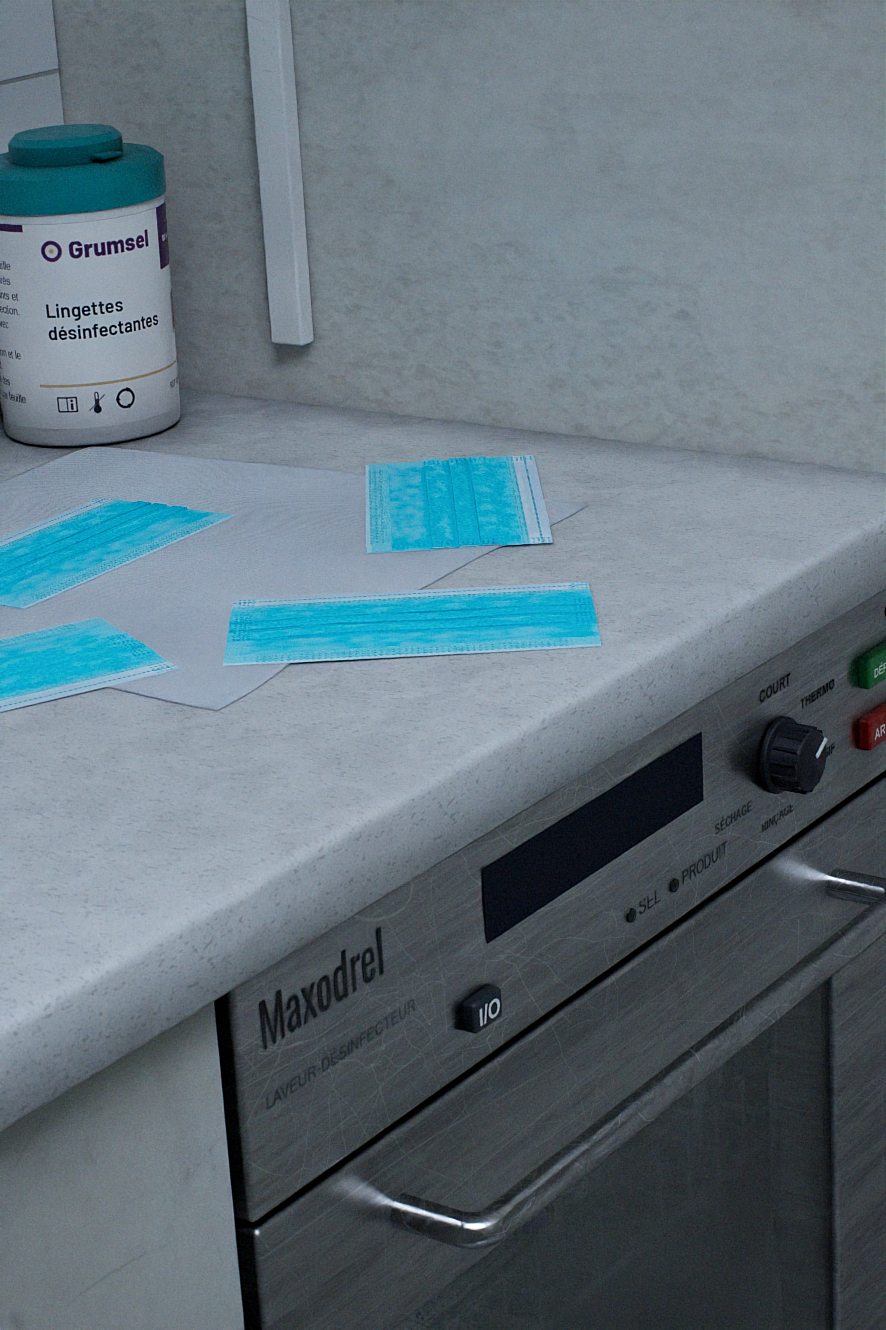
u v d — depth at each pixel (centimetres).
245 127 179.3
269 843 116.0
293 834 116.7
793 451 163.9
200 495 164.2
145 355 175.4
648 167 163.7
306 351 181.9
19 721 131.0
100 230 171.6
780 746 148.9
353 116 174.4
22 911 111.0
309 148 177.0
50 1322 109.7
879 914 152.9
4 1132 106.0
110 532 157.5
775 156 158.9
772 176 159.4
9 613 145.8
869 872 162.0
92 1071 106.1
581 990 139.0
